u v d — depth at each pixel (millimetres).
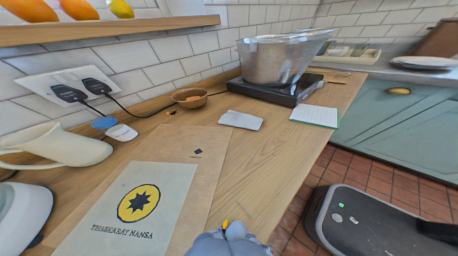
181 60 452
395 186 935
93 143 294
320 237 595
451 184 893
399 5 722
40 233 206
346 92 486
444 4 648
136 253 177
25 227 186
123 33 293
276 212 203
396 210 648
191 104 413
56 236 200
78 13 292
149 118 449
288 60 346
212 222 200
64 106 296
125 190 249
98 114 376
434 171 842
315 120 362
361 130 927
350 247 559
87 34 258
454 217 776
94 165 305
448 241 521
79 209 228
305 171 253
